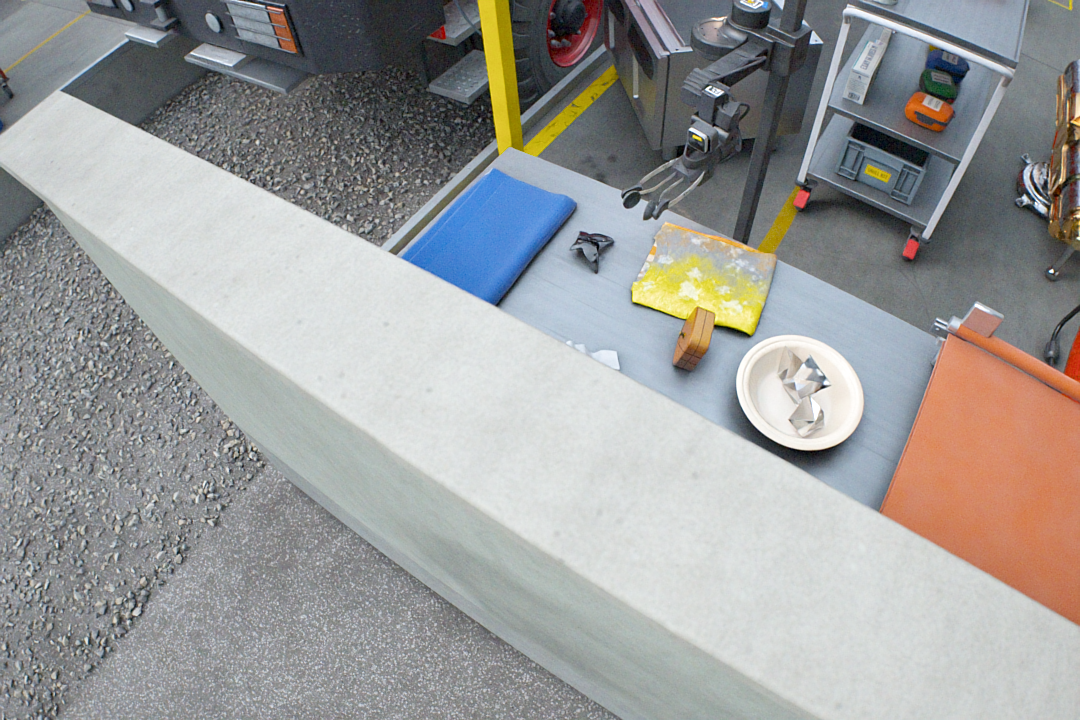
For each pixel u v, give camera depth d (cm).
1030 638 48.7
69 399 280.8
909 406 115.5
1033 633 48.9
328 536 238.1
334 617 222.0
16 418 277.7
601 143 264.1
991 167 245.1
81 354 294.4
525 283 137.8
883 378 119.1
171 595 229.2
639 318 130.9
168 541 240.4
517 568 90.7
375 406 67.3
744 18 124.6
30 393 285.0
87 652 216.9
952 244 223.8
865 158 206.6
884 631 51.2
